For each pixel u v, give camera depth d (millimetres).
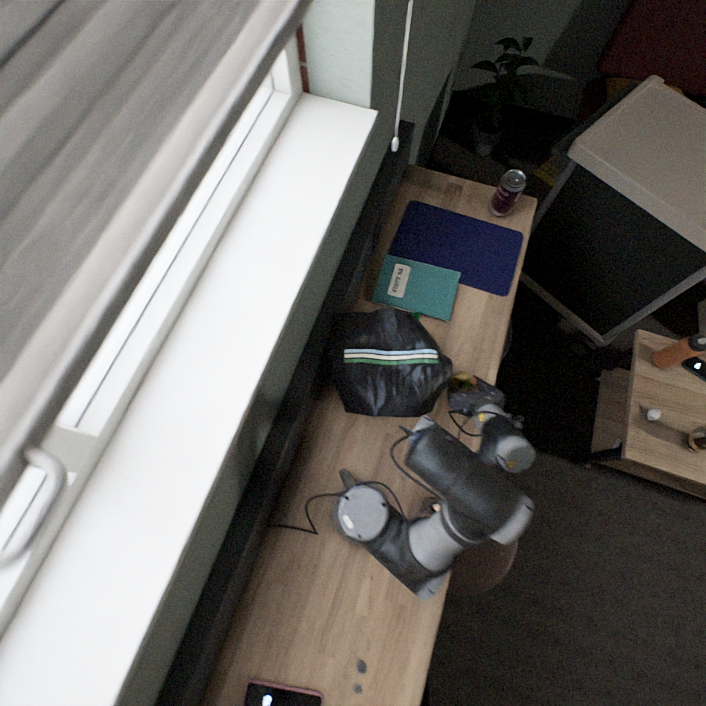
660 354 1563
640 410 1535
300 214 693
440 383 843
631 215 1419
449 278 1087
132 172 220
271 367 699
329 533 877
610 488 1846
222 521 706
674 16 1831
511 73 2071
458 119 2649
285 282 646
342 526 694
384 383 821
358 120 770
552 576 1720
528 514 522
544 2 2052
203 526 620
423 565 647
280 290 641
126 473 543
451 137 2594
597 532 1781
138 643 476
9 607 476
